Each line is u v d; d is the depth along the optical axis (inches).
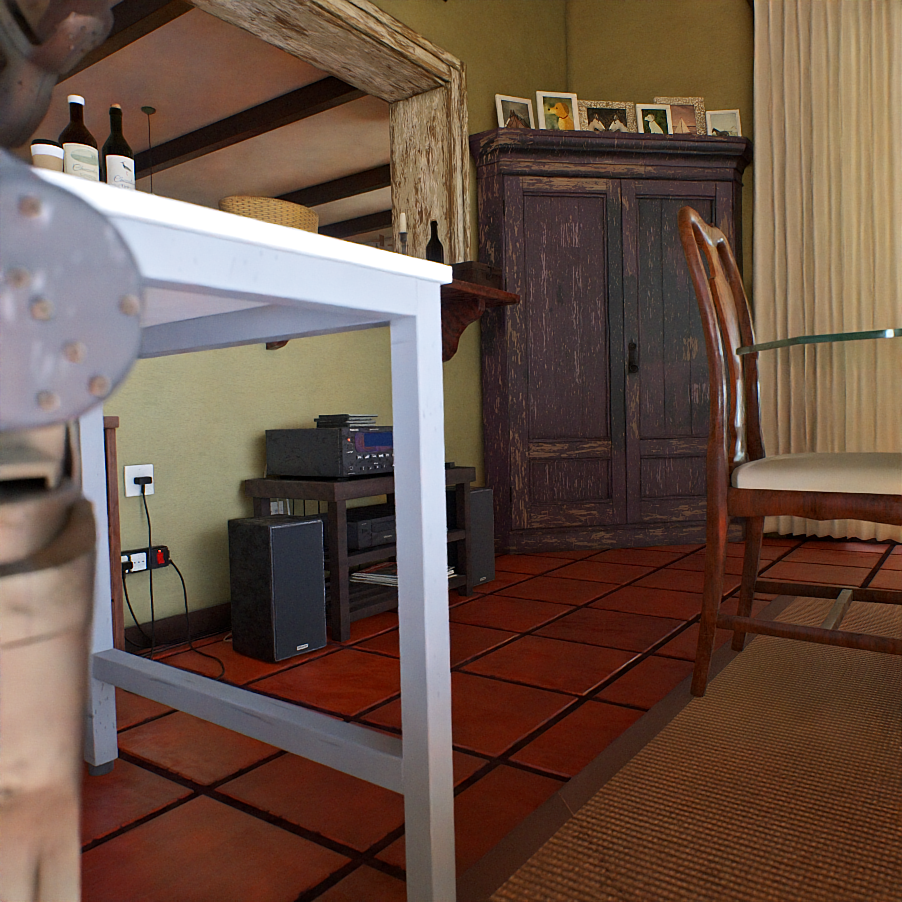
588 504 136.93
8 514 10.81
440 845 33.79
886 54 125.19
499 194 132.70
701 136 135.47
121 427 80.67
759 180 135.90
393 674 71.87
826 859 40.00
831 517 56.43
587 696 65.24
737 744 54.19
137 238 22.33
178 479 86.33
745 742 54.48
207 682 45.32
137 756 55.53
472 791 48.78
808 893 37.22
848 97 127.94
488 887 38.33
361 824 45.13
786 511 58.38
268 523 76.27
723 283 68.20
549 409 135.69
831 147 128.45
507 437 134.03
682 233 62.14
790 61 132.42
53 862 12.37
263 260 25.98
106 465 59.33
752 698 62.85
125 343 11.02
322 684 69.62
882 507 54.10
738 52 144.55
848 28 127.30
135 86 180.31
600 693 65.49
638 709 62.05
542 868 39.87
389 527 90.13
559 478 136.44
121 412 80.67
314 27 108.22
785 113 132.22
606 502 137.74
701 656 62.97
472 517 106.62
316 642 78.94
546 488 136.08
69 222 10.10
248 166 237.83
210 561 89.87
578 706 63.03
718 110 147.19
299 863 41.28
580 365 136.40
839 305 131.14
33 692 11.20
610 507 137.64
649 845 41.74
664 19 152.53
